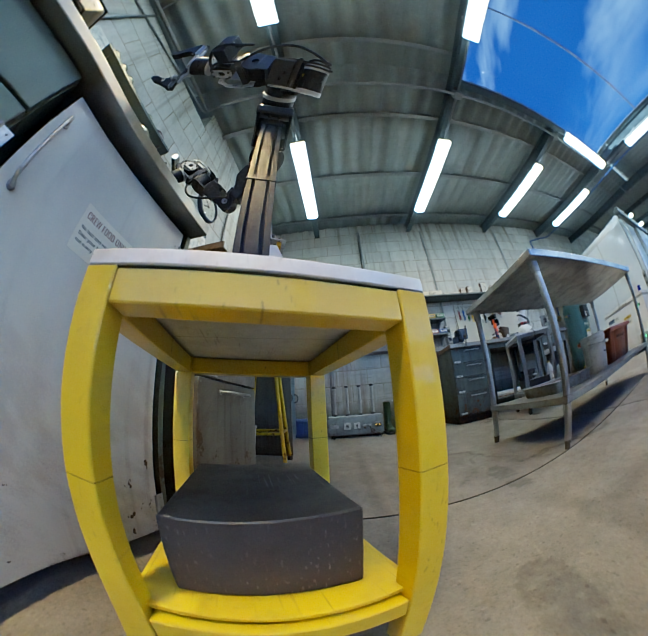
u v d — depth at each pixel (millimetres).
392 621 101
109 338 139
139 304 143
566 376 572
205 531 140
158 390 473
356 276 203
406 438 182
